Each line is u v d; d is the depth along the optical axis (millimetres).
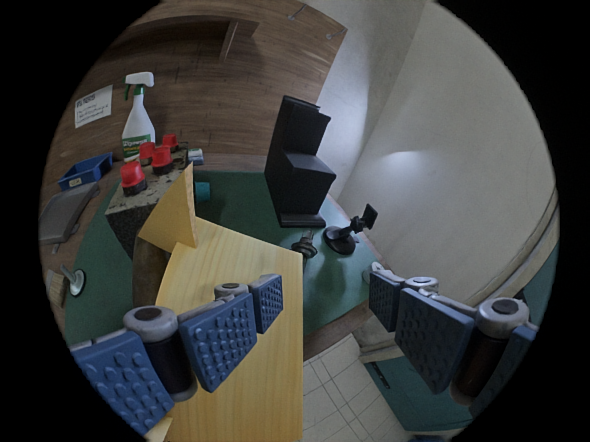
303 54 306
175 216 75
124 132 169
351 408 476
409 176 576
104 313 59
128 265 122
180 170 158
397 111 539
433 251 503
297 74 363
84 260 68
